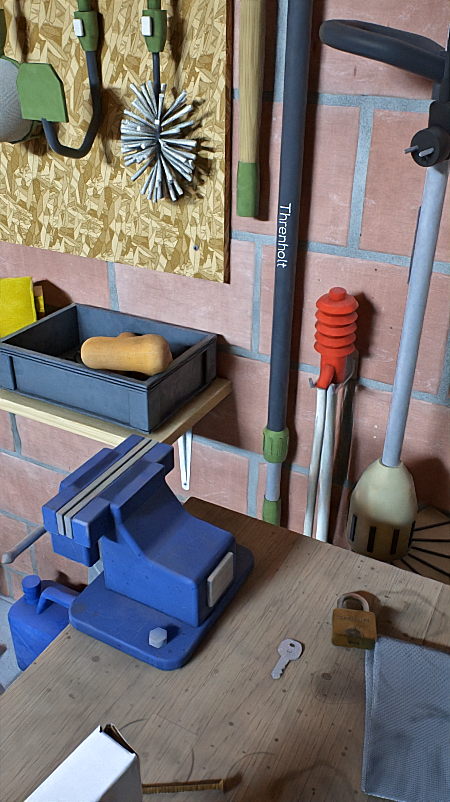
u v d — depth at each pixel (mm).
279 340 1037
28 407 1083
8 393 1122
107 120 1045
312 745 537
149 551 618
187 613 615
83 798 337
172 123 994
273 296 1020
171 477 1351
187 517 664
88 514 590
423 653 608
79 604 645
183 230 1065
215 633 634
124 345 972
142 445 687
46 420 1074
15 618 1564
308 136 927
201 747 534
